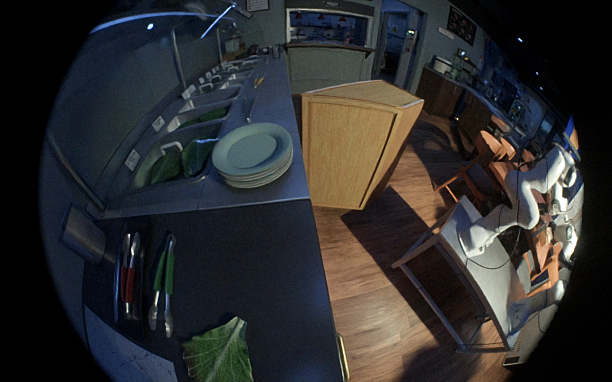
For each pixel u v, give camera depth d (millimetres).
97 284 131
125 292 150
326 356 158
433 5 1066
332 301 926
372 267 1055
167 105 674
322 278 229
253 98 584
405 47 2460
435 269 1005
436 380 426
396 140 772
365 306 898
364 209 1320
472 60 1817
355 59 2249
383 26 2765
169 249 223
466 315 717
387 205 1355
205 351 141
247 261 239
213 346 149
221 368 128
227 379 117
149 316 140
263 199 308
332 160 865
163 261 210
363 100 600
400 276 1003
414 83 2596
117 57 186
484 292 390
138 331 117
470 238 507
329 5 1394
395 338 740
